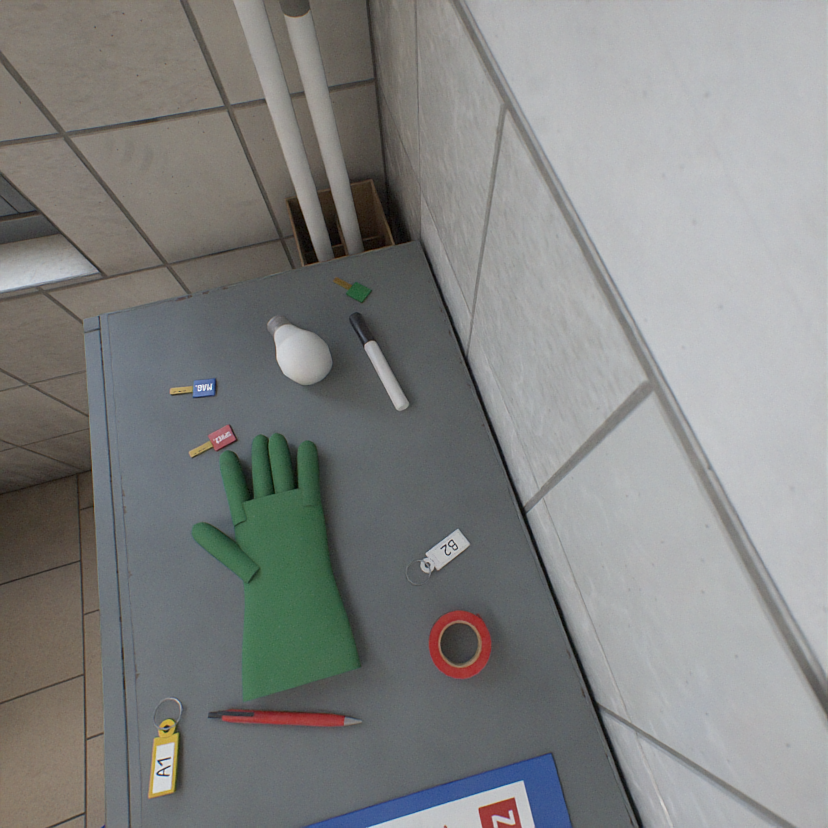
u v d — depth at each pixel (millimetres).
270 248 875
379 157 771
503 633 486
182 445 550
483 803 432
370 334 590
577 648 481
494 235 379
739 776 252
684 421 213
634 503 278
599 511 331
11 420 1112
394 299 627
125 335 601
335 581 501
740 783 253
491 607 494
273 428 560
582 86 218
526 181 297
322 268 642
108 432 555
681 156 173
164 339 600
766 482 177
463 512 529
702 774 295
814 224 134
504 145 313
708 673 251
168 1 524
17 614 1306
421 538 518
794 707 195
